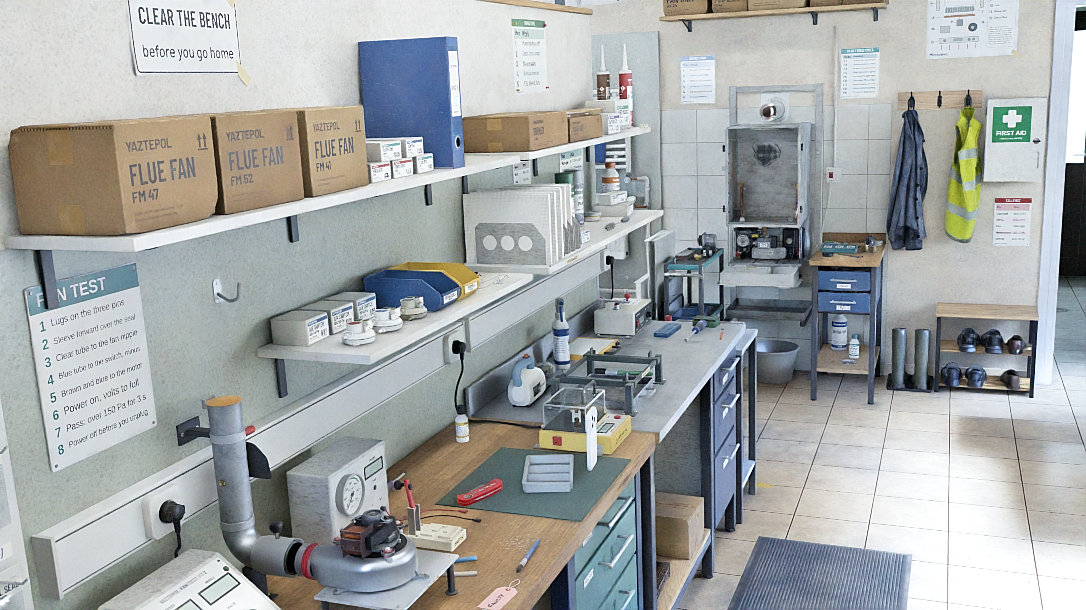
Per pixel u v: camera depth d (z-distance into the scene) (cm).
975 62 571.4
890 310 615.9
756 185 614.2
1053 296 581.7
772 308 631.4
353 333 212.2
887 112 592.4
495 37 320.8
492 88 320.1
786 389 605.4
